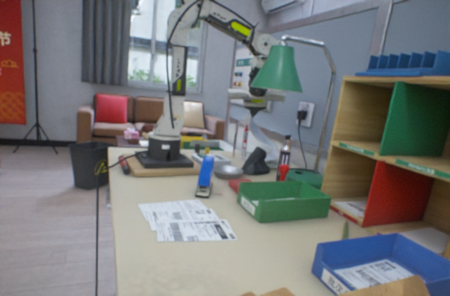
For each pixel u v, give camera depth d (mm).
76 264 1568
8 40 3203
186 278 382
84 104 3814
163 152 830
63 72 3721
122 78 3855
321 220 621
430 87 558
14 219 1946
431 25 665
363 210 672
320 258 409
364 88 685
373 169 766
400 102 537
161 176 784
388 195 591
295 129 1132
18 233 1790
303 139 1086
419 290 335
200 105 4182
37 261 1553
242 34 819
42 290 1355
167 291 354
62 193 2450
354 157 729
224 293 363
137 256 417
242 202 640
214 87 4524
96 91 3919
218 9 785
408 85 534
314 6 3569
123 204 583
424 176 620
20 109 3398
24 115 3435
